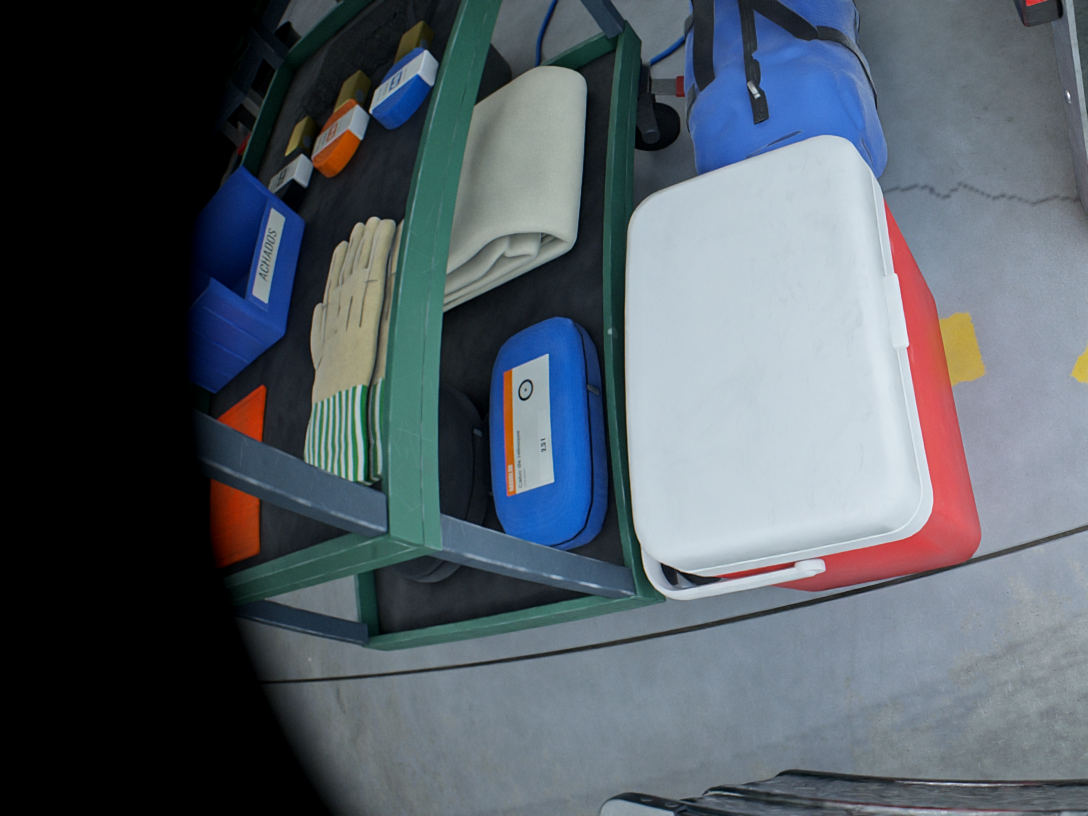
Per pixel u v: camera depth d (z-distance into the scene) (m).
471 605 0.708
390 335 0.422
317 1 1.821
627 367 0.647
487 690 0.856
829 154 0.705
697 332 0.650
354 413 0.414
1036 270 1.022
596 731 0.833
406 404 0.419
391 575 0.726
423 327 0.459
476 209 0.788
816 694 0.845
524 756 0.817
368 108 0.587
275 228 0.484
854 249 0.665
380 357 0.453
